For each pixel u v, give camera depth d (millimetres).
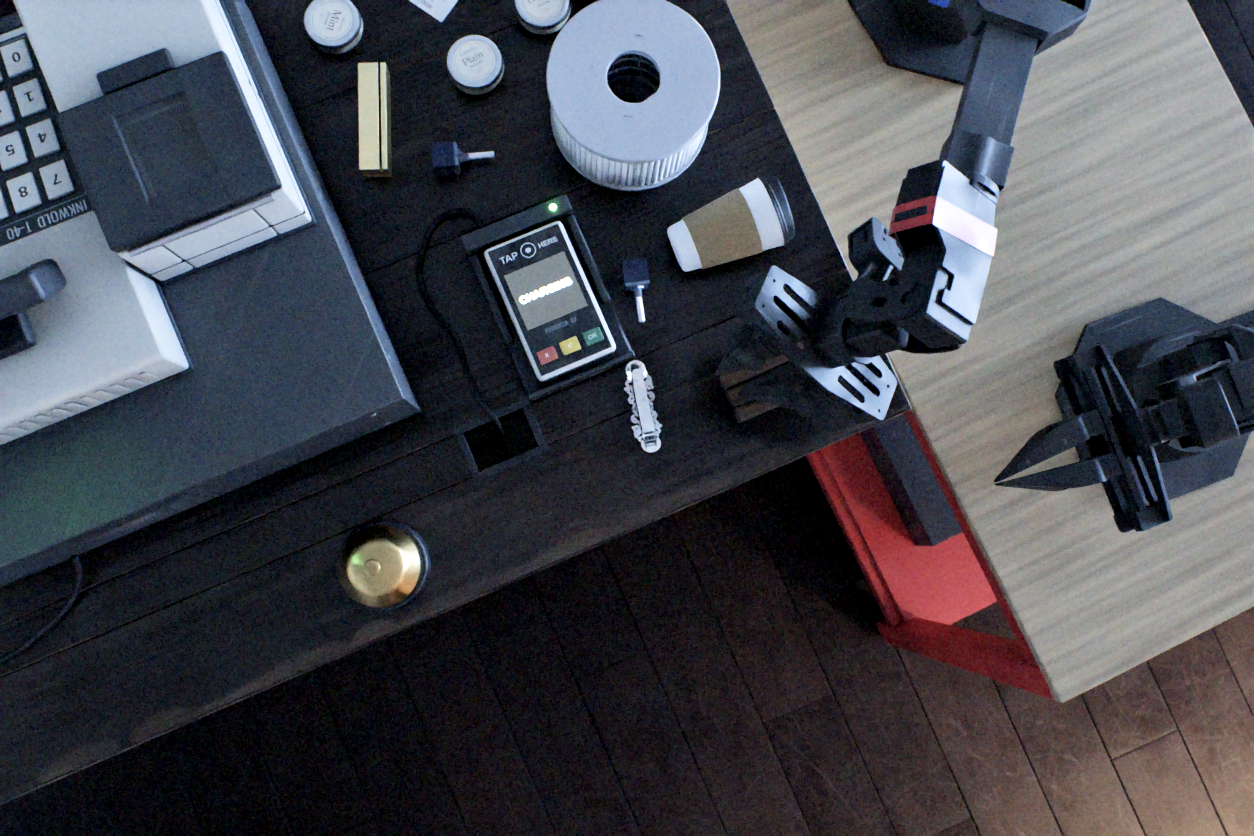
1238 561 1284
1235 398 986
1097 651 1268
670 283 1129
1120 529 989
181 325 992
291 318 997
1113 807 2023
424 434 1105
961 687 2028
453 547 1097
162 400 985
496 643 1996
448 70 1118
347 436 1060
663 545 2024
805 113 1305
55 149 948
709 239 1080
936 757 2016
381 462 1101
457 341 1106
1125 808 2024
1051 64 1324
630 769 1988
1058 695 1262
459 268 1121
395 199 1123
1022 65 897
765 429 1121
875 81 1312
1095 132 1320
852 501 1896
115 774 1946
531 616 2003
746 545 2032
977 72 891
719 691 2007
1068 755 2027
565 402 1114
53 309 926
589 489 1108
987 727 2024
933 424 1281
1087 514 1281
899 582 1888
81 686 1070
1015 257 1302
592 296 1088
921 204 835
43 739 1064
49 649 1071
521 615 2002
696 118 1047
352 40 1118
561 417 1113
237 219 928
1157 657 2050
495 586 1096
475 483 1103
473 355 1114
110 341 926
